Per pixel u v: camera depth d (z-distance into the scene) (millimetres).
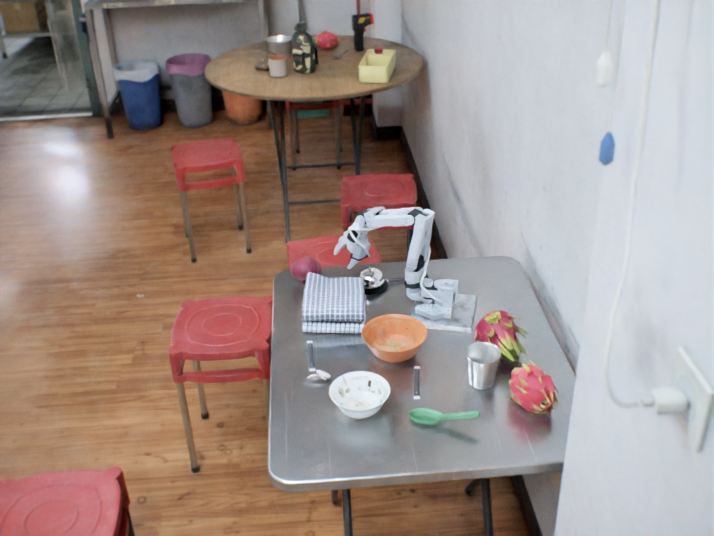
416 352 1768
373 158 4689
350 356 1805
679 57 874
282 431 1597
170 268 3655
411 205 3086
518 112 2155
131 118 5172
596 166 1587
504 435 1567
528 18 1995
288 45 3803
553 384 1605
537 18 1918
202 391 2696
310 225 3980
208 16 5229
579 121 1670
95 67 4867
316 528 2328
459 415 1586
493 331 1745
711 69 805
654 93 945
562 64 1755
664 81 916
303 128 5149
